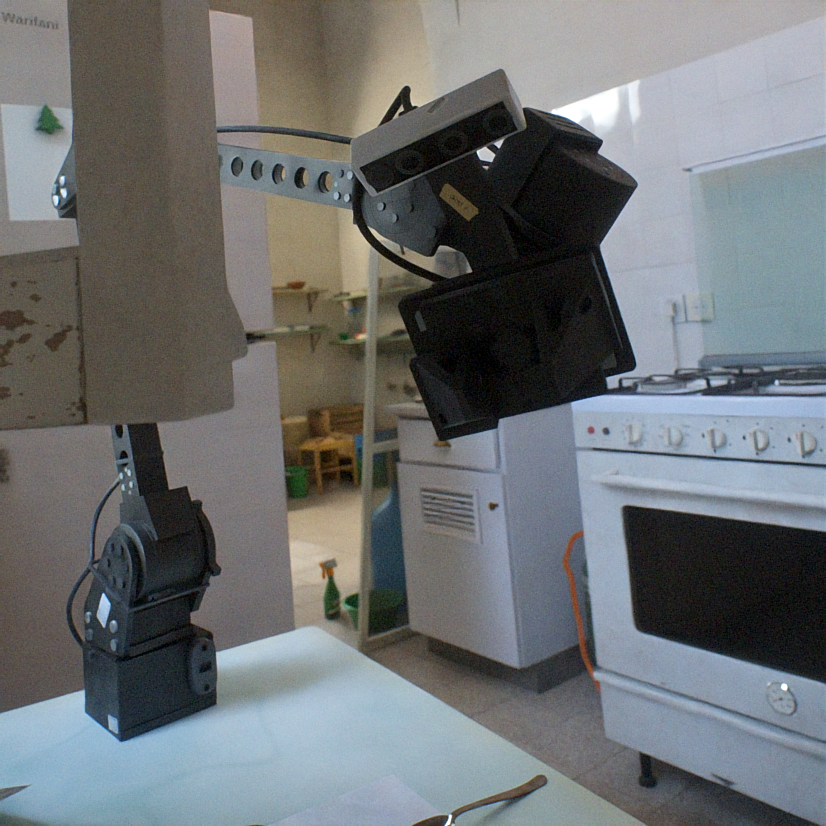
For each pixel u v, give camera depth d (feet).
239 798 2.014
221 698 2.599
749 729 5.283
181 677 2.500
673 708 5.786
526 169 1.502
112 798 2.063
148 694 2.429
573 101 9.371
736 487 5.232
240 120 5.719
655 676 5.888
